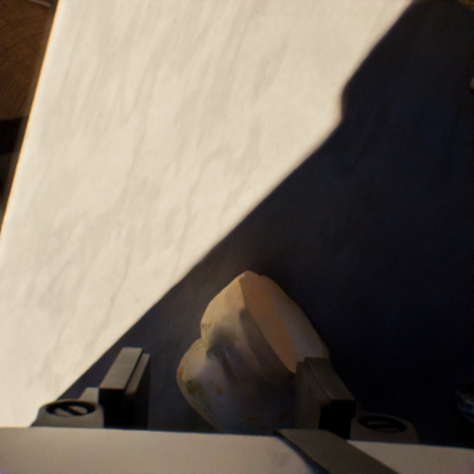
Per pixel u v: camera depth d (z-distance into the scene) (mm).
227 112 212
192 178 214
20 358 215
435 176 226
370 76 217
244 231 219
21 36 967
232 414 196
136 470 75
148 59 206
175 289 219
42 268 212
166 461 79
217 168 215
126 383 135
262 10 209
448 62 220
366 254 227
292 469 78
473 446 245
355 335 231
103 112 207
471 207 230
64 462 77
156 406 225
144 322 219
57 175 208
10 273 211
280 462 81
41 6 964
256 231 220
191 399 207
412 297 232
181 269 218
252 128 214
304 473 77
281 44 212
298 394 164
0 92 975
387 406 237
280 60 212
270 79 213
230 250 220
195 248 218
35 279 212
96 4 202
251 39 210
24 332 214
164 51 207
